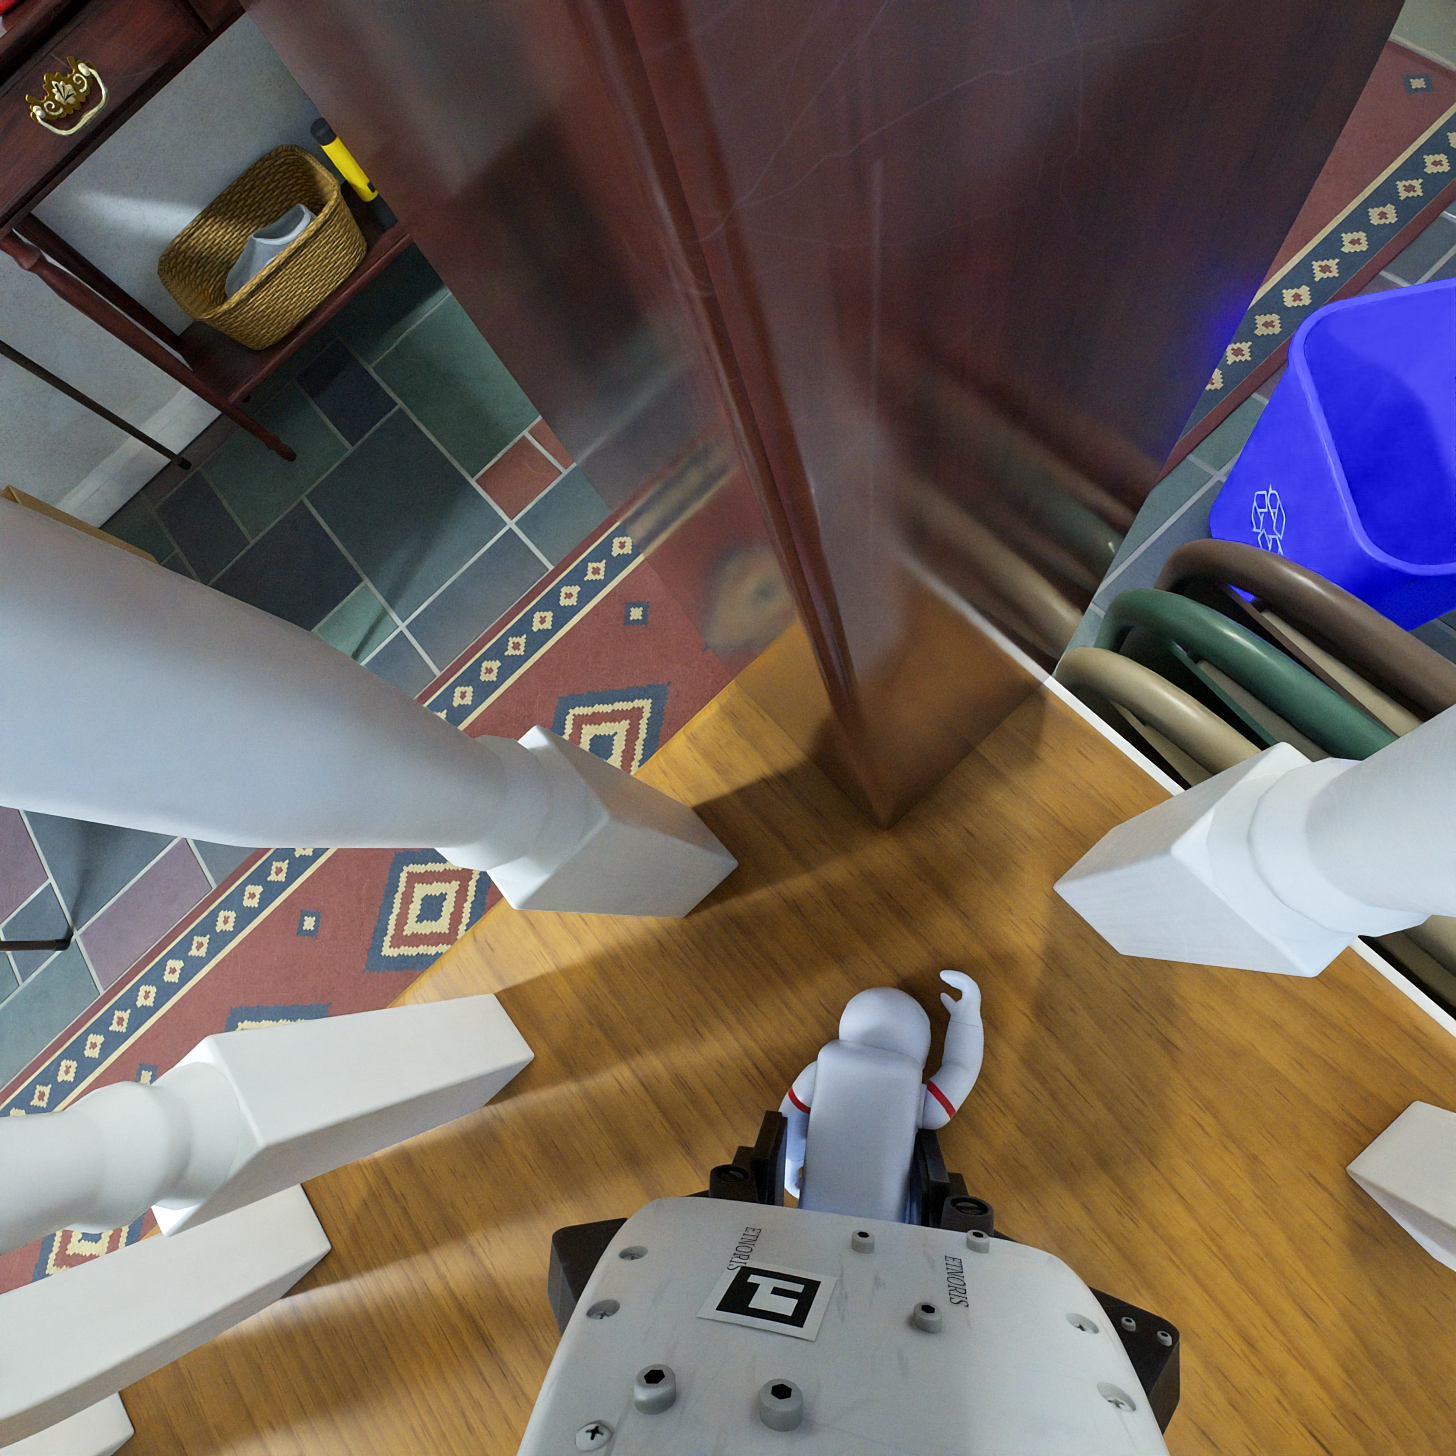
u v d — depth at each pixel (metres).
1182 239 0.079
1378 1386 0.210
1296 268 1.284
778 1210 0.167
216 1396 0.284
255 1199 0.188
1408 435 1.025
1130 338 0.089
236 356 1.573
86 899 1.541
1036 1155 0.244
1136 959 0.251
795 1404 0.101
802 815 0.289
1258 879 0.129
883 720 0.144
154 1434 0.286
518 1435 0.257
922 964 0.266
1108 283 0.074
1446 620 1.103
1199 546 0.408
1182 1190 0.233
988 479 0.090
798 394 0.053
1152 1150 0.237
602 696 1.380
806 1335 0.119
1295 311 1.266
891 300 0.053
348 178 1.467
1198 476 1.240
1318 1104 0.230
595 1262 0.168
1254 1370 0.218
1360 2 0.068
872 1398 0.106
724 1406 0.104
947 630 0.128
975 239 0.054
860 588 0.088
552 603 1.455
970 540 0.102
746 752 0.301
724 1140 0.266
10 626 0.062
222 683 0.081
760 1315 0.124
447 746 0.124
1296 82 0.071
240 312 1.455
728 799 0.298
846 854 0.282
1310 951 0.132
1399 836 0.088
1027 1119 0.247
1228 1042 0.240
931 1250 0.152
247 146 1.515
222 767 0.083
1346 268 1.264
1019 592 0.145
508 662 1.444
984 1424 0.104
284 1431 0.275
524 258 0.067
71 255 1.413
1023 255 0.060
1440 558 0.997
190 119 1.430
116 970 1.480
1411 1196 0.196
